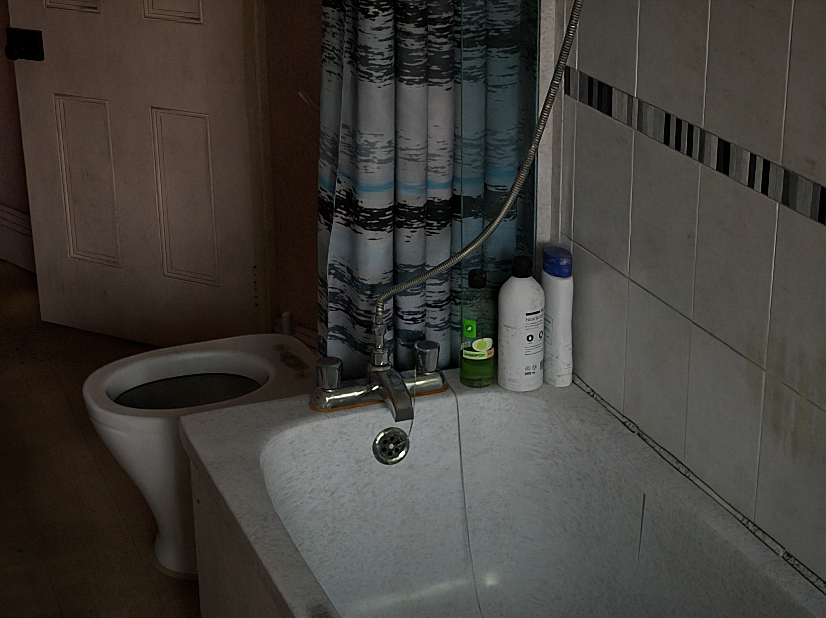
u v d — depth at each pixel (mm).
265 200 4089
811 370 2208
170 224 4343
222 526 2639
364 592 2883
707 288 2437
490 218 2952
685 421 2562
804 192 2165
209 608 2844
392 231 2879
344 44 2687
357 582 2877
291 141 3988
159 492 3273
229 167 4166
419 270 2925
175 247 4362
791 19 2132
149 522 3591
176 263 4379
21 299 4862
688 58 2390
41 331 4627
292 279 4138
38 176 4498
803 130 2143
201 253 4325
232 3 3991
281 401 2848
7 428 4042
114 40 4207
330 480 2815
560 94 2799
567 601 2877
